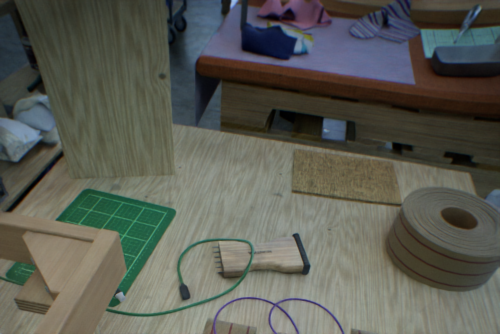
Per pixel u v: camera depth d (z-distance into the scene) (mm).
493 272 750
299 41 1095
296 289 739
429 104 997
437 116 1045
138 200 869
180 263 756
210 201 890
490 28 1224
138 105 808
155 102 809
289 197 918
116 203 858
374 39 1187
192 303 701
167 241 798
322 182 953
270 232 837
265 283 743
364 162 1022
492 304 746
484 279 747
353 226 866
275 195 920
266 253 760
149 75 768
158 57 746
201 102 1199
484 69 1019
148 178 928
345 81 998
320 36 1178
